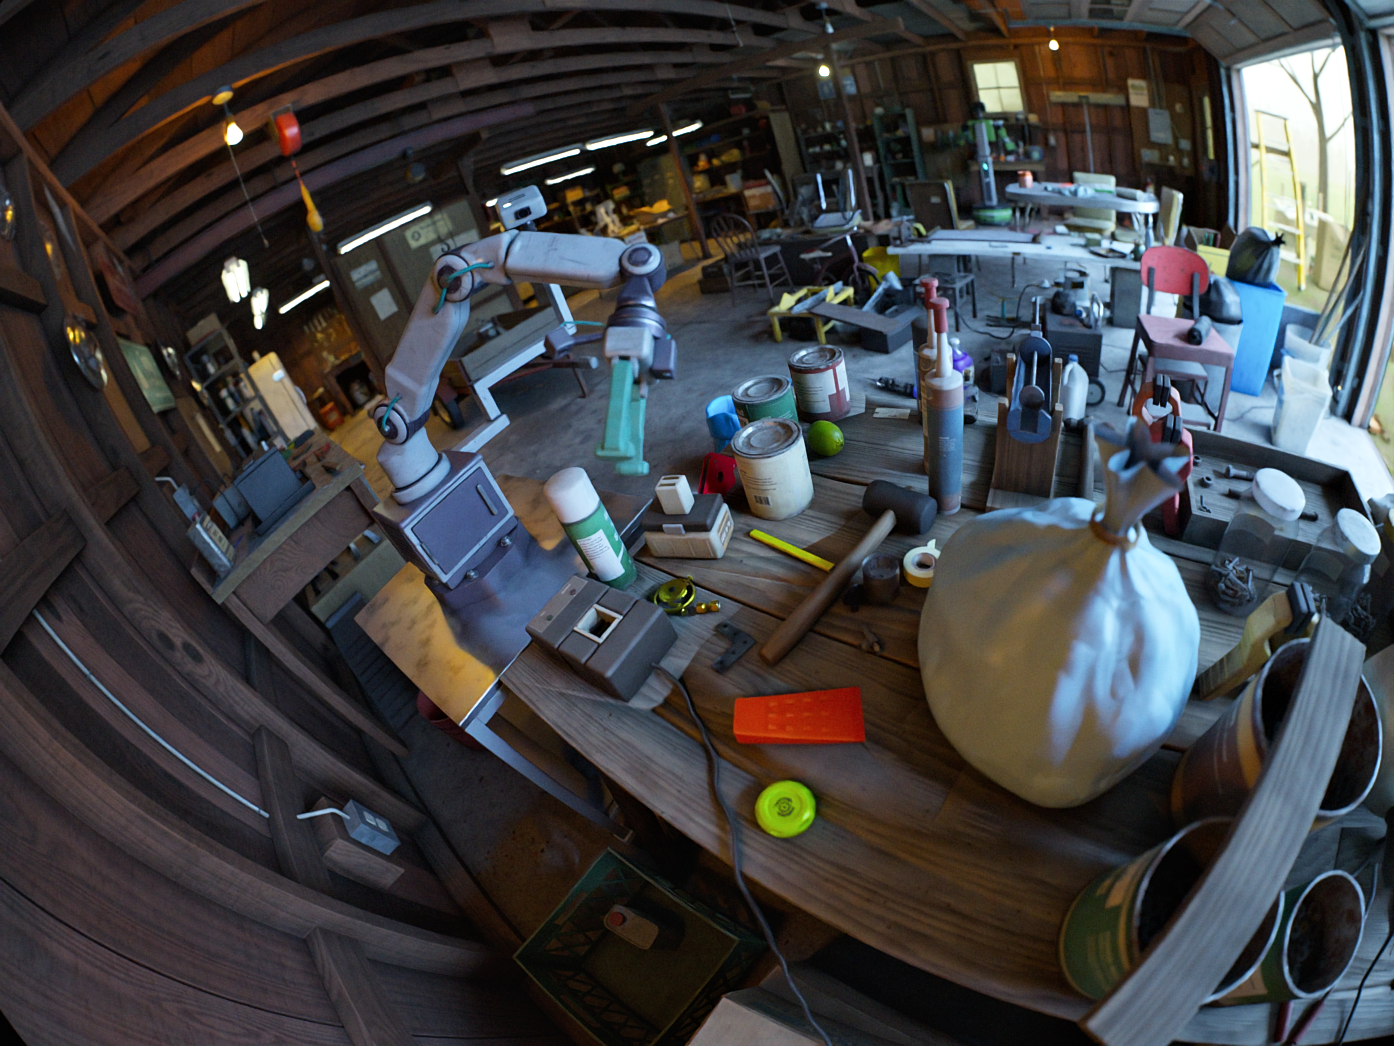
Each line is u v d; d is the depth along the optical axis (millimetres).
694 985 744
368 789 1015
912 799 404
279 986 254
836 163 6130
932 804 393
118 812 199
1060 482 655
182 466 1219
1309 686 160
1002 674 340
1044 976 224
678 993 733
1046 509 385
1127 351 2114
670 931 795
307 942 379
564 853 1073
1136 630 266
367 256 3889
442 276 513
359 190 3836
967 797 385
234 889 312
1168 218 2078
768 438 748
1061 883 284
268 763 680
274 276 4815
